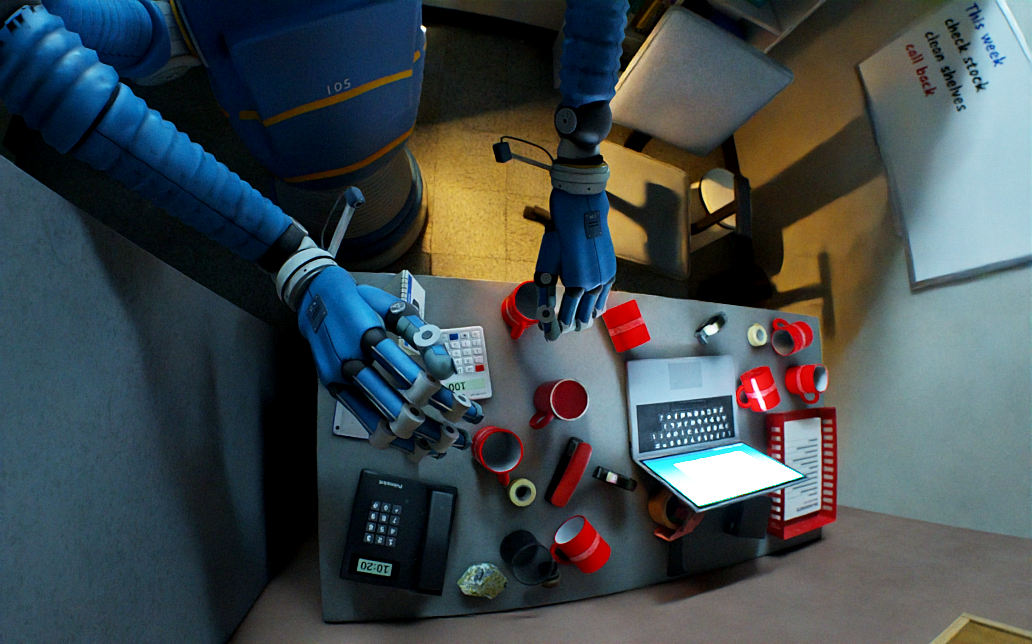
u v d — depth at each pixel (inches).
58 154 45.39
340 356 16.04
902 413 45.10
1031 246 27.97
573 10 16.12
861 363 51.91
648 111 43.48
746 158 73.94
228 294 52.57
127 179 11.69
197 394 21.46
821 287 59.03
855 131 49.92
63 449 10.46
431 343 15.76
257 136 29.39
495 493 31.44
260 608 27.85
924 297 42.17
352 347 15.94
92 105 8.89
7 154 40.67
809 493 39.70
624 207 49.55
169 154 12.17
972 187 34.04
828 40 51.10
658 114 43.77
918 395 42.93
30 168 43.69
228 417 26.13
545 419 29.57
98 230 11.95
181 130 51.90
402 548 27.14
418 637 26.45
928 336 41.73
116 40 12.48
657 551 34.74
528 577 31.42
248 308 53.22
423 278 31.60
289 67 23.54
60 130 8.62
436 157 62.85
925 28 34.86
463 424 31.33
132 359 14.94
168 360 18.12
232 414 26.86
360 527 26.78
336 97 28.74
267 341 34.72
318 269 18.57
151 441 16.41
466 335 31.45
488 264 63.32
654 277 71.36
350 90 28.96
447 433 16.73
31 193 8.33
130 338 14.74
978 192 33.39
